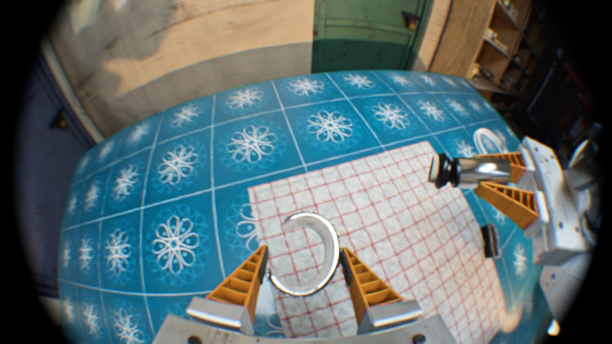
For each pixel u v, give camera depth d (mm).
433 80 563
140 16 366
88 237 191
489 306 153
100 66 401
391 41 943
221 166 313
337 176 304
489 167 94
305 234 250
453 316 164
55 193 254
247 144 343
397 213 269
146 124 384
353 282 101
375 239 246
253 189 287
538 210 56
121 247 205
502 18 492
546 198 55
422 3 686
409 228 254
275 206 272
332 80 484
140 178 290
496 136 415
